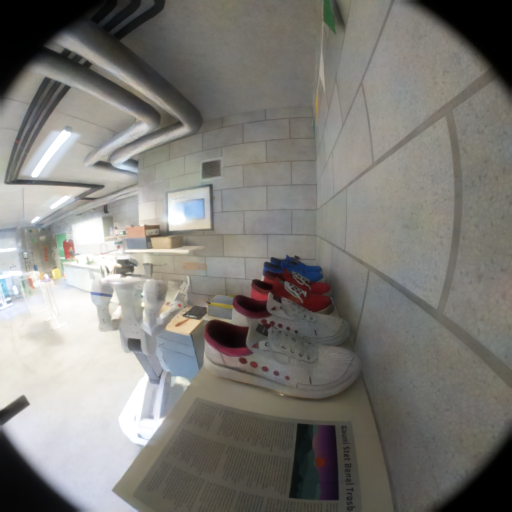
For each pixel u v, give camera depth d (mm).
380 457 106
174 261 1676
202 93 896
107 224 3436
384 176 223
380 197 246
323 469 111
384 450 121
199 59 580
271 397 226
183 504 70
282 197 1303
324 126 691
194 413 190
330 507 67
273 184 1295
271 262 839
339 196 543
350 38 176
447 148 87
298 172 1229
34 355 1226
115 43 247
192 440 149
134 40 332
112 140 998
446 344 95
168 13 250
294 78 773
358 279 363
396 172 186
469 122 54
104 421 899
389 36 83
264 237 1409
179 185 1478
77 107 599
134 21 213
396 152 175
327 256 797
